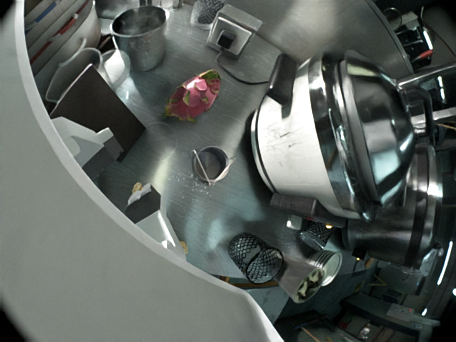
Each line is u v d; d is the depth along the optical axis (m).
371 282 2.484
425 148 0.213
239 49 0.316
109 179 0.254
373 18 0.150
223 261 0.317
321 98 0.144
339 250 0.470
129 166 0.271
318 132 0.156
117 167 0.262
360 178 0.142
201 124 0.325
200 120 0.325
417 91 0.074
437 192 0.127
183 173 0.306
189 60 0.325
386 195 0.132
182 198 0.301
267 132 0.257
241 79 0.367
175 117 0.308
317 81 0.148
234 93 0.357
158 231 0.065
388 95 0.105
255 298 0.403
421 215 0.163
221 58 0.354
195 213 0.307
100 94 0.157
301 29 0.324
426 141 0.311
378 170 0.123
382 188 0.128
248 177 0.352
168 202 0.291
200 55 0.335
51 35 0.097
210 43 0.331
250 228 0.345
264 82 0.382
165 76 0.304
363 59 0.128
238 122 0.354
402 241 0.207
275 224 0.368
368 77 0.116
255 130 0.294
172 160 0.300
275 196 0.303
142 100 0.285
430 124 0.086
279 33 0.374
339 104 0.137
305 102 0.171
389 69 0.250
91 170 0.052
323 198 0.192
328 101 0.136
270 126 0.248
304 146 0.184
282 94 0.189
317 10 0.236
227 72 0.353
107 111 0.183
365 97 0.118
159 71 0.300
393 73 0.249
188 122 0.316
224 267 0.317
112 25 0.157
